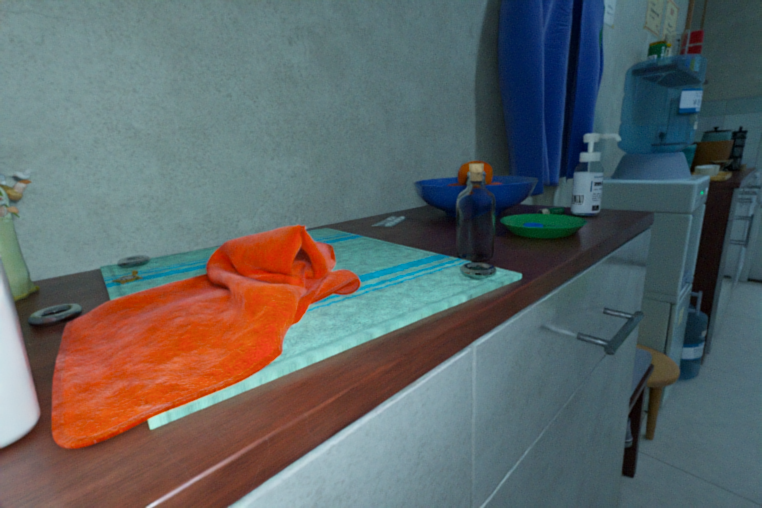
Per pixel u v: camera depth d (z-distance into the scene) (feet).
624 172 4.756
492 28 3.196
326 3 2.072
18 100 1.311
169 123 1.627
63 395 0.646
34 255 1.392
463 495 0.992
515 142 3.248
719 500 3.794
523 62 3.028
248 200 1.918
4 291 0.539
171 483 0.471
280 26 1.909
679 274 4.422
